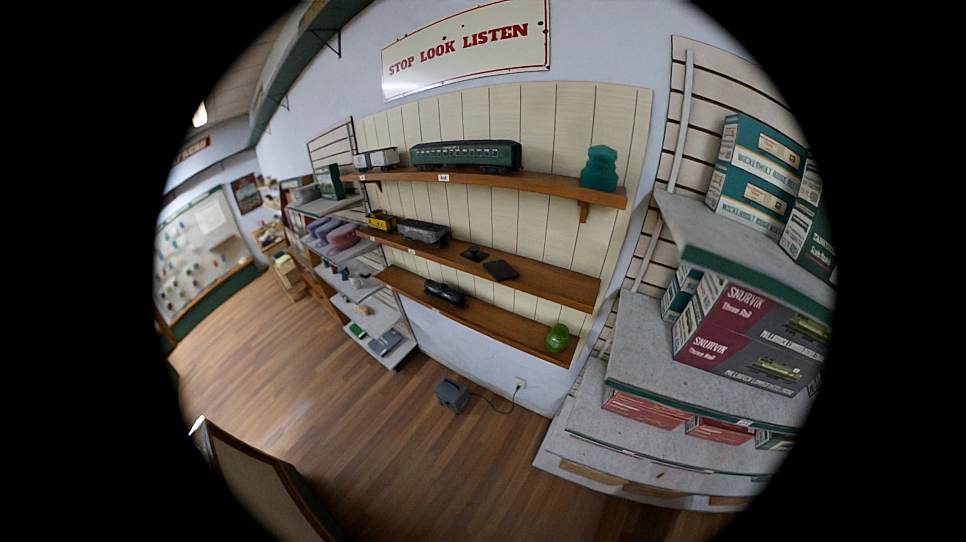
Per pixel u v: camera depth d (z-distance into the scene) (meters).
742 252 0.188
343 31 0.514
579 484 0.966
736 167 0.247
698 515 0.587
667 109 0.333
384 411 1.453
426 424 1.401
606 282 0.665
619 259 0.614
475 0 0.332
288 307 2.362
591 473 0.877
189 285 1.707
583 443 0.888
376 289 1.347
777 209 0.220
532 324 0.914
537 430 1.368
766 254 0.189
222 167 1.835
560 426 0.975
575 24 0.302
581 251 0.656
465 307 0.977
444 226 0.821
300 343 1.906
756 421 0.227
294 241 1.866
